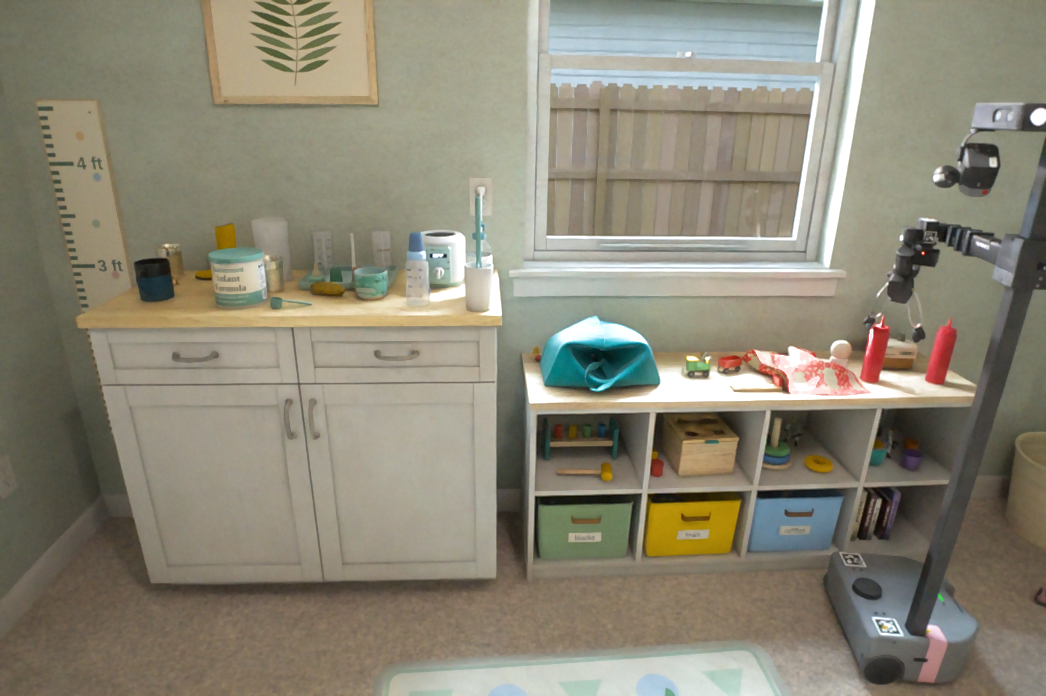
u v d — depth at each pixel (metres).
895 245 2.021
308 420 1.618
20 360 1.790
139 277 1.535
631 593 1.899
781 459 1.938
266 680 1.583
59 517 1.951
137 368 1.550
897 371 1.956
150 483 1.667
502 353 2.078
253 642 1.697
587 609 1.836
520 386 2.123
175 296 1.644
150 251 1.897
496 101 1.804
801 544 1.979
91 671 1.587
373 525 1.750
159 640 1.692
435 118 1.811
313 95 1.759
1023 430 2.303
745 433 1.917
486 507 1.740
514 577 1.960
